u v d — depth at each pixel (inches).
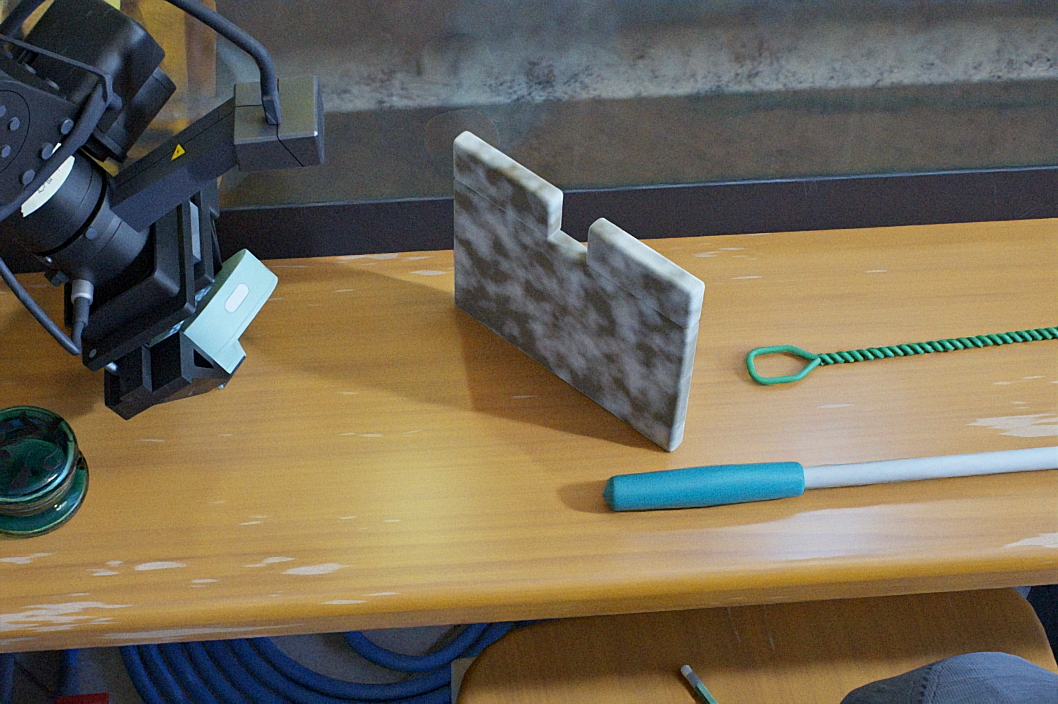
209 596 41.22
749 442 43.77
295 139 37.83
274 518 42.41
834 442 43.79
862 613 55.27
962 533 42.37
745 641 54.69
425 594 41.41
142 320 40.30
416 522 42.40
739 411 44.28
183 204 41.65
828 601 55.49
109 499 42.66
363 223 46.06
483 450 43.56
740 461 43.45
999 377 44.95
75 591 41.25
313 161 38.33
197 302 43.38
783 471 42.30
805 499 42.86
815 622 55.08
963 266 46.96
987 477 43.27
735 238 47.40
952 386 44.78
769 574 41.83
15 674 73.74
